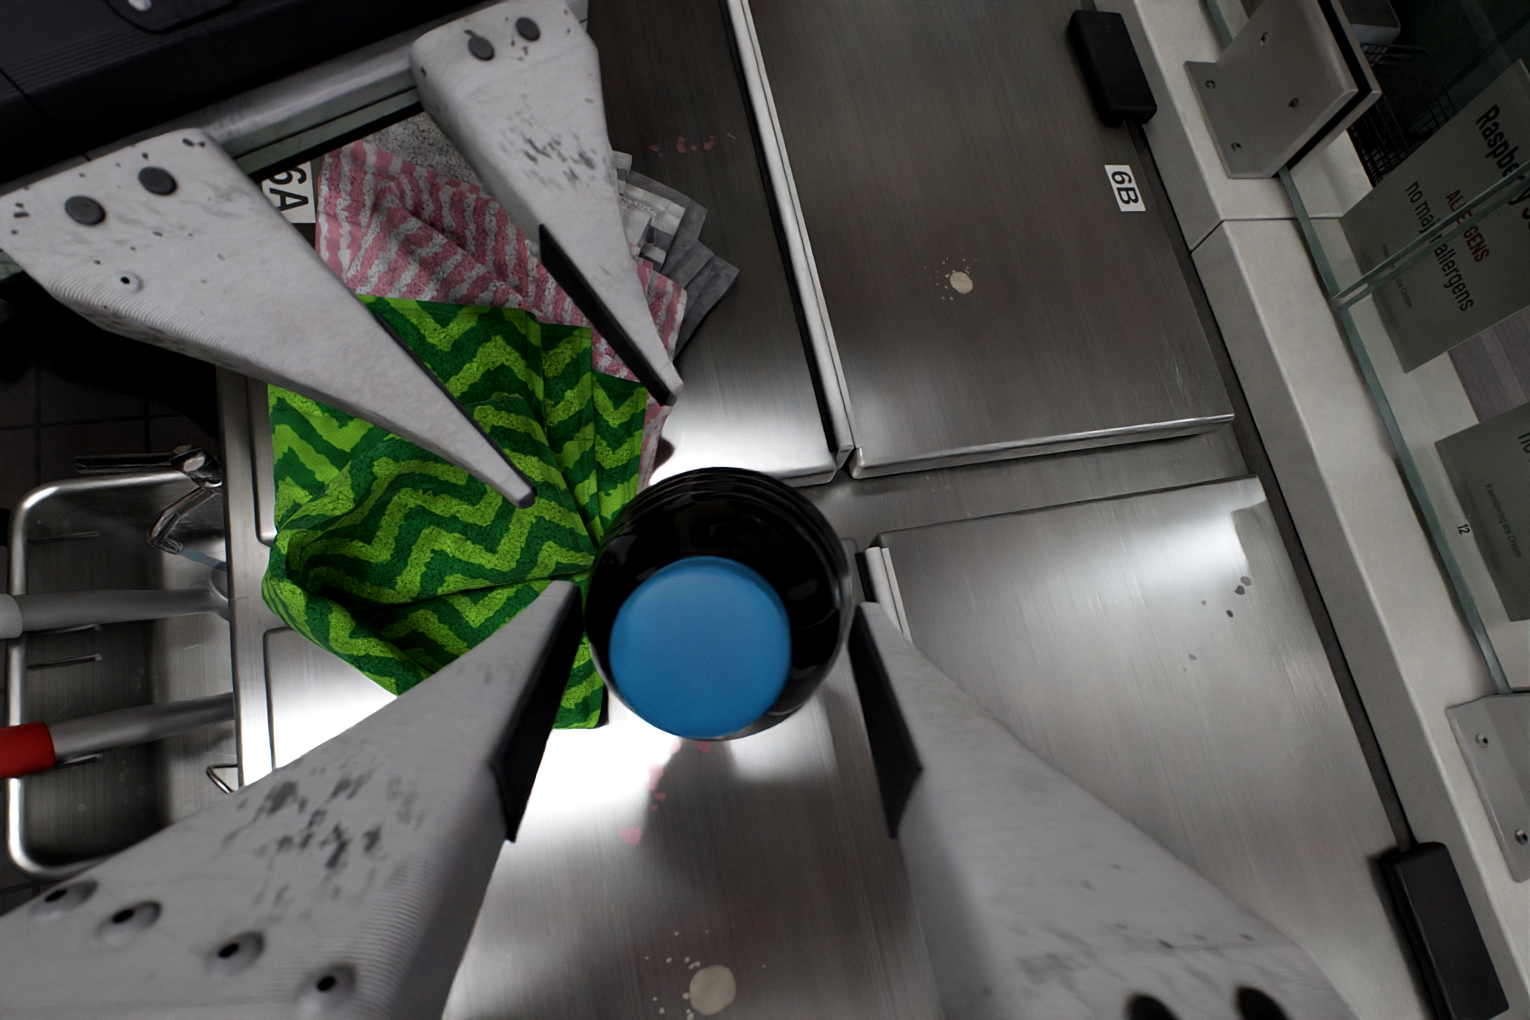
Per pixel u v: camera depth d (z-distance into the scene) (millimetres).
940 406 392
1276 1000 54
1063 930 56
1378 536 428
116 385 1097
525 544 287
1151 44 499
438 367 274
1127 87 484
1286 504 461
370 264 265
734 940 297
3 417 1049
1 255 97
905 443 380
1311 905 369
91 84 92
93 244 95
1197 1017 51
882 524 394
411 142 291
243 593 308
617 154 363
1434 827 405
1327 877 375
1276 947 58
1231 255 467
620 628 76
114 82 94
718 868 302
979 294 419
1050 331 425
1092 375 425
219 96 105
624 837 296
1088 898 60
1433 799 402
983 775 73
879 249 410
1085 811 70
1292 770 387
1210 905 61
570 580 311
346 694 285
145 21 92
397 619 284
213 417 681
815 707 331
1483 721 405
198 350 106
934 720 81
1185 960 56
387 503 261
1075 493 432
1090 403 419
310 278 107
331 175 269
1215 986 54
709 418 355
